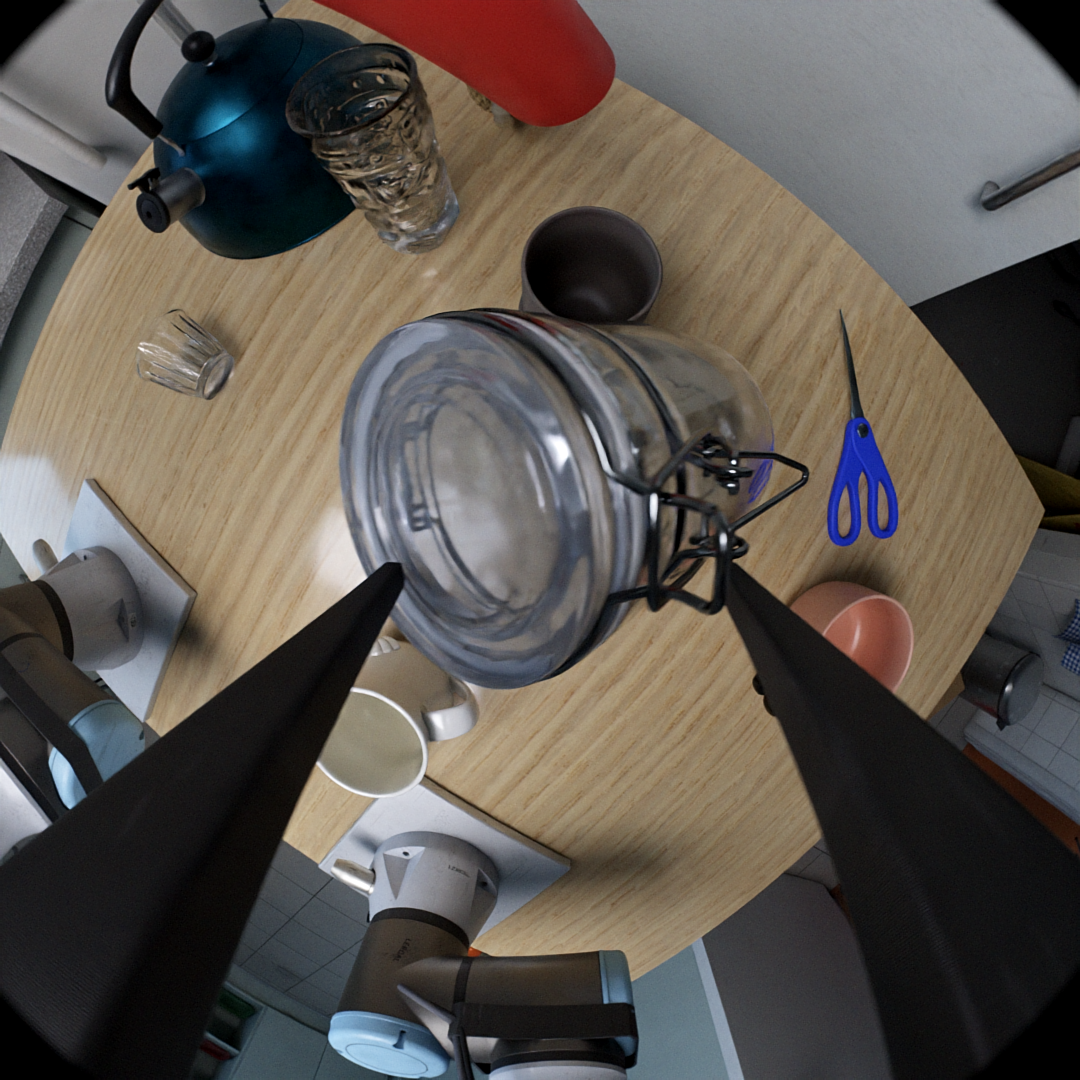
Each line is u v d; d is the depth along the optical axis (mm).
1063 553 715
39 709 179
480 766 381
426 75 301
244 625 371
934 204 349
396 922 283
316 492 354
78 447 355
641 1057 889
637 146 309
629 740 374
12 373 428
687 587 355
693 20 334
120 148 321
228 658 376
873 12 187
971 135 230
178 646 378
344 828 397
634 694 368
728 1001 702
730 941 926
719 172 309
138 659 367
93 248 326
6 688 170
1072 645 674
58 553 372
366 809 384
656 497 63
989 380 1133
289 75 200
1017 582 878
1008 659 956
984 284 1082
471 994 217
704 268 322
